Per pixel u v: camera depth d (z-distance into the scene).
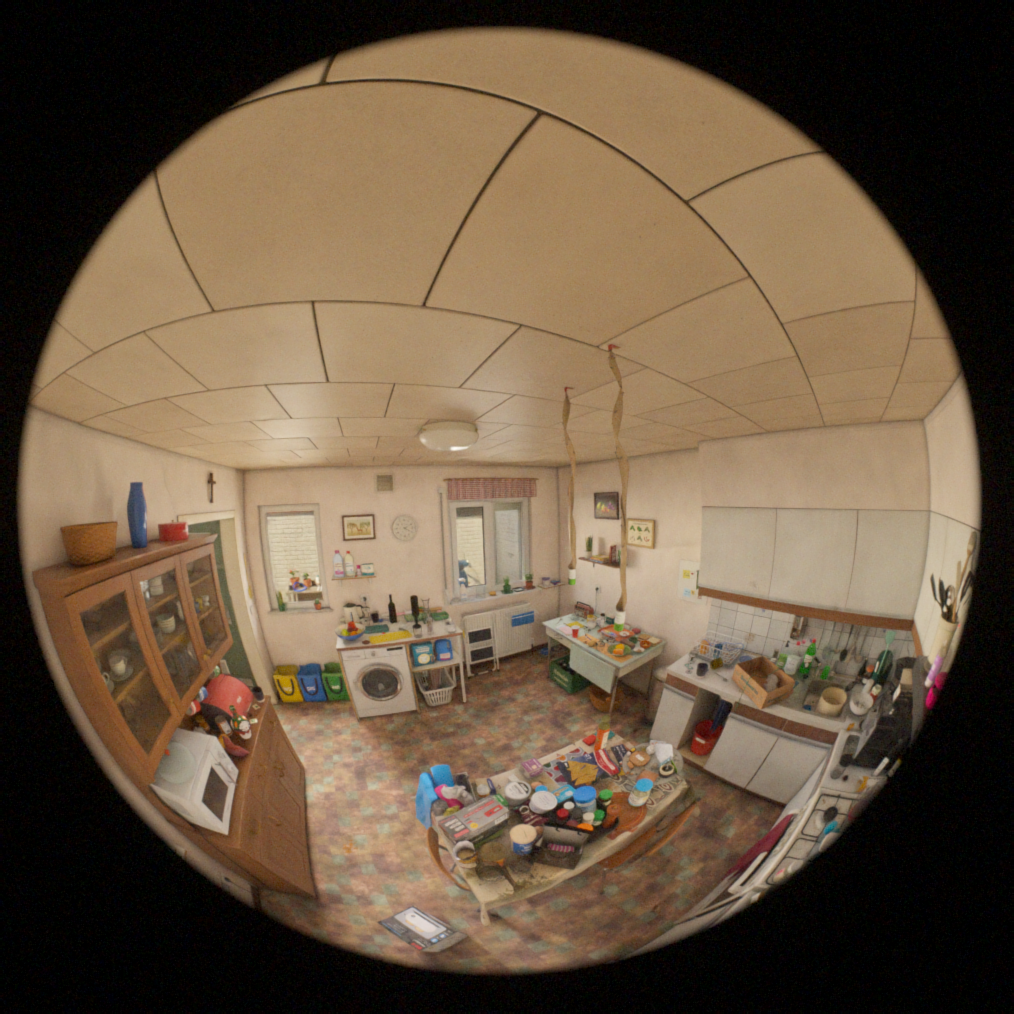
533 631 3.741
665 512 2.413
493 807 0.716
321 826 0.822
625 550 0.601
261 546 2.413
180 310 0.217
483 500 3.505
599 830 0.617
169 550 0.737
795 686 0.959
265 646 2.291
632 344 0.582
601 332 0.544
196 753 0.406
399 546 3.022
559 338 0.582
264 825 0.413
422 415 1.186
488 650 3.245
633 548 2.763
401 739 1.992
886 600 0.495
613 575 3.011
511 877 0.417
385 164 0.141
